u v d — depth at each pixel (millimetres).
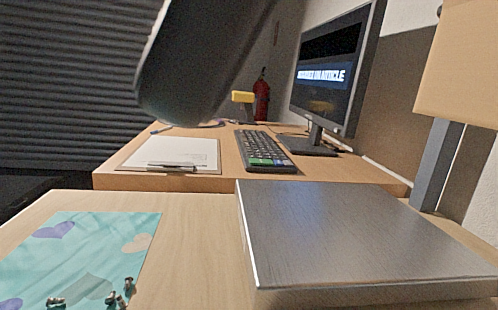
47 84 2314
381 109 806
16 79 2258
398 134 727
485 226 486
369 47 586
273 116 2251
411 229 394
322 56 817
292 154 817
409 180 677
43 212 406
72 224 384
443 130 511
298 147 851
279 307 264
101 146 2551
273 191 472
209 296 289
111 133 2529
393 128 748
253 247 310
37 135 2423
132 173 539
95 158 2578
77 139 2494
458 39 328
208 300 284
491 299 333
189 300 281
